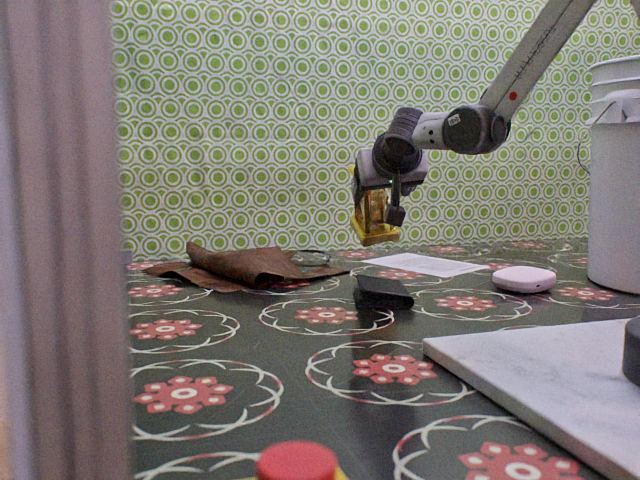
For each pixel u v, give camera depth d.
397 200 0.835
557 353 0.662
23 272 0.189
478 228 1.510
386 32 1.366
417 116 0.784
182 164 1.270
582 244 1.498
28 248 0.188
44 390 0.196
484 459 0.476
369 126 1.385
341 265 1.226
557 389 0.565
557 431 0.497
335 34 1.331
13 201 0.186
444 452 0.486
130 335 0.777
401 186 0.930
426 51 1.401
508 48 1.465
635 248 0.988
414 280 1.094
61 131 0.193
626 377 0.594
